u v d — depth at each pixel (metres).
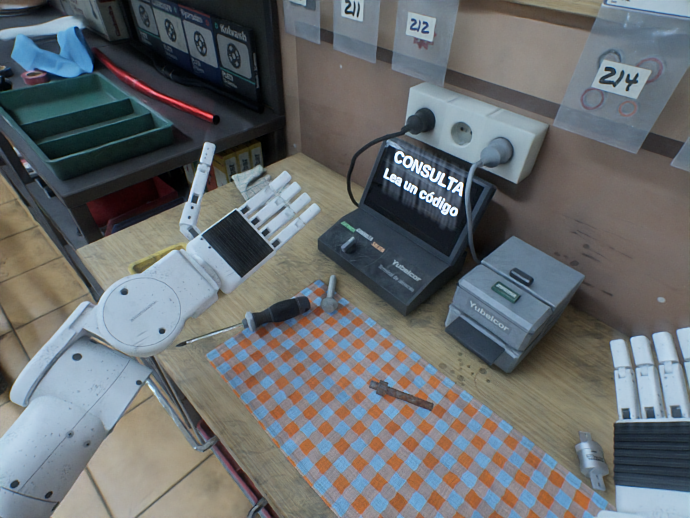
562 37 0.526
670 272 0.569
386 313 0.671
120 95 1.009
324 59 0.842
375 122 0.826
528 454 0.511
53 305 1.797
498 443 0.520
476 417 0.544
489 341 0.573
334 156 0.971
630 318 0.642
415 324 0.656
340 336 0.633
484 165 0.582
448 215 0.674
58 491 0.364
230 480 1.303
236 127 0.966
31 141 0.795
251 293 0.693
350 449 0.509
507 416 0.548
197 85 1.111
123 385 0.399
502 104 0.623
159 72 1.210
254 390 0.562
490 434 0.528
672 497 0.315
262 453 0.502
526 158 0.591
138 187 1.237
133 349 0.395
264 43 0.948
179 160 0.874
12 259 1.996
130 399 0.397
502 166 0.622
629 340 0.647
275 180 0.553
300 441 0.514
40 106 1.003
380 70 0.754
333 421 0.534
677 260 0.556
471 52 0.618
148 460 1.339
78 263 1.515
